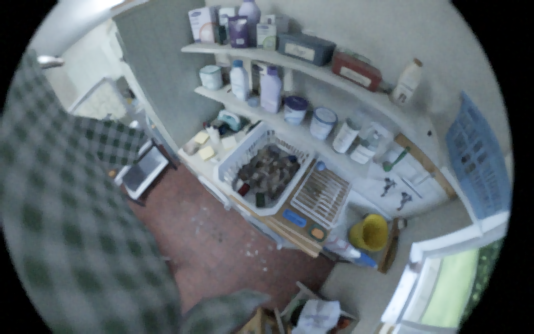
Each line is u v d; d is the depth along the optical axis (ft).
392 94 1.035
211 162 3.648
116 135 1.005
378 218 2.854
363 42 1.107
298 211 3.016
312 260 4.881
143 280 0.363
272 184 3.073
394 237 2.415
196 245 5.308
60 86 1.811
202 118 3.982
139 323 0.173
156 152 6.697
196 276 4.681
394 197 2.436
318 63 1.318
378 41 0.944
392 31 0.687
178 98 2.953
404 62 0.873
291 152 3.566
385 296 1.551
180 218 5.849
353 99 1.889
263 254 5.124
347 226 3.506
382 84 1.304
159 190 6.506
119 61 1.732
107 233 0.363
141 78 1.935
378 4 0.510
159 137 4.946
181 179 6.765
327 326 1.716
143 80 1.996
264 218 2.961
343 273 3.813
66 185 0.261
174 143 3.652
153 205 6.131
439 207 1.415
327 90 2.100
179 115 3.268
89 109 3.025
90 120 0.672
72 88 2.566
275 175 3.130
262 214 2.233
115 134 0.990
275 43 1.512
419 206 1.925
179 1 1.295
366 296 2.079
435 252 1.188
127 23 0.960
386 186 2.233
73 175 0.335
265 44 1.580
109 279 0.217
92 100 2.972
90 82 3.016
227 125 4.117
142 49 1.560
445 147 0.722
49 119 0.195
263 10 1.482
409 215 2.292
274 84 1.996
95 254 0.241
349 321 1.748
